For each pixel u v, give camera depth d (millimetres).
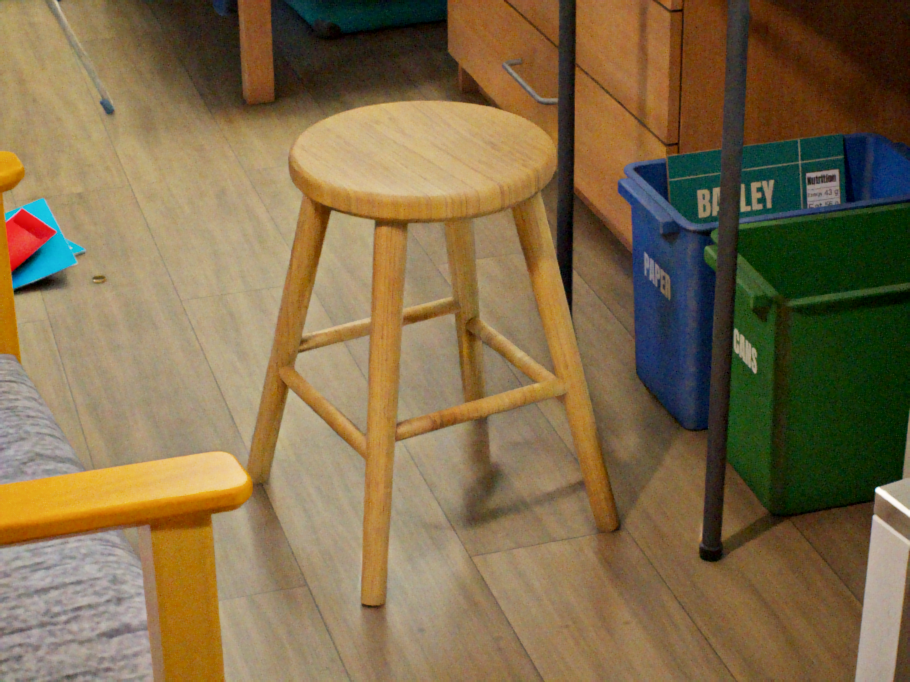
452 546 2363
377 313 2179
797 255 2478
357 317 2896
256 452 2472
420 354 2793
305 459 2544
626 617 2231
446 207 2128
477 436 2591
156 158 3441
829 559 2327
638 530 2390
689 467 2517
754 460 2432
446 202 2126
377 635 2206
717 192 2657
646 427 2607
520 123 2309
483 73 3499
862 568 2309
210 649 1411
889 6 2762
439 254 3083
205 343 2828
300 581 2301
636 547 2357
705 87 2729
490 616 2236
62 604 1492
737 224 2148
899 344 2336
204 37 4008
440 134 2288
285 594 2277
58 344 2829
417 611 2246
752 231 2447
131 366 2769
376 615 2240
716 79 2729
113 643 1466
